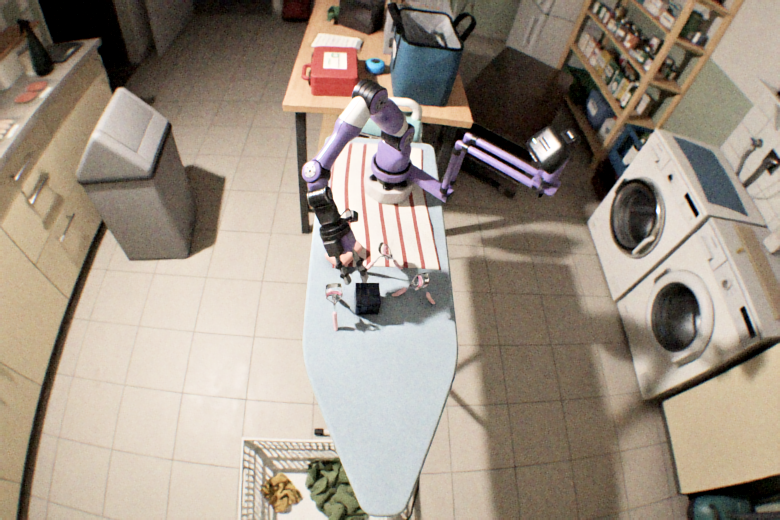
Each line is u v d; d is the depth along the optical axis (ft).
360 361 2.936
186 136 8.017
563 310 6.891
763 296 4.141
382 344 3.037
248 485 4.317
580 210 8.442
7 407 3.601
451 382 2.946
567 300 7.026
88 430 4.539
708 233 4.877
